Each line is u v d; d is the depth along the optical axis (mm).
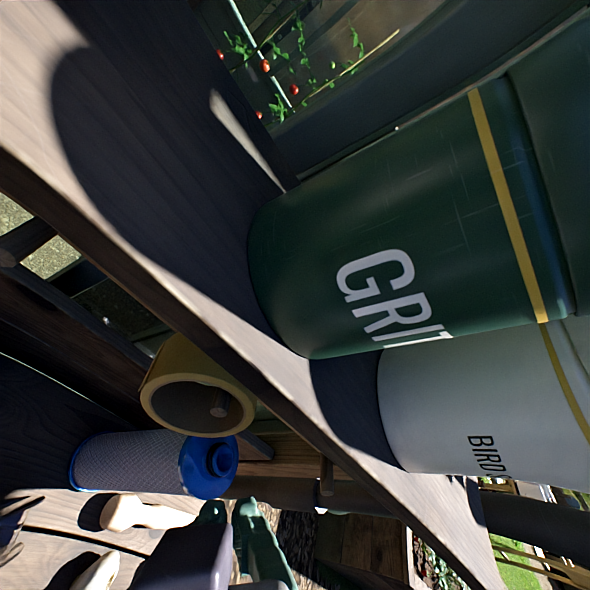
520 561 5817
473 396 208
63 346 402
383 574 1785
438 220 115
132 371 407
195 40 178
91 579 433
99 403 520
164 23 162
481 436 204
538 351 199
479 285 118
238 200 172
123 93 132
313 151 239
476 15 177
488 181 107
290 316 157
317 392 185
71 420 473
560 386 186
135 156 128
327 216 140
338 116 219
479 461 211
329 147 234
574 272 106
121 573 486
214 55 188
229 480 367
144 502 522
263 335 160
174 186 140
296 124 229
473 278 117
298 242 147
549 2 174
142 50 146
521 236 105
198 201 149
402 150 129
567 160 97
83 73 121
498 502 430
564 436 185
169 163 141
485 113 113
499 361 208
